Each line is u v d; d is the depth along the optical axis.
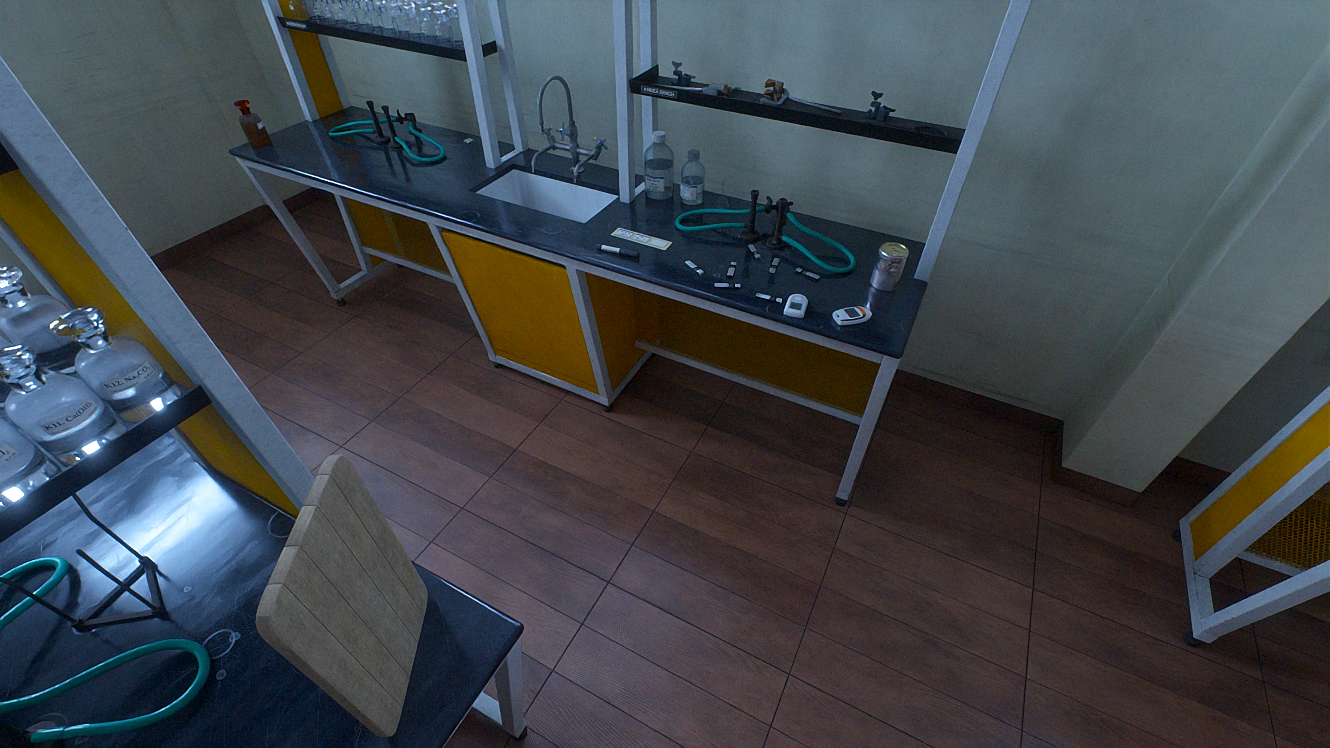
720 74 2.029
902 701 1.608
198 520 1.070
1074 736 1.550
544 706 1.592
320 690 0.865
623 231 1.817
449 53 1.947
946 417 2.371
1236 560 1.923
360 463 2.181
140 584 0.981
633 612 1.782
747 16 1.875
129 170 2.830
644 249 1.747
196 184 3.098
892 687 1.634
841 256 1.727
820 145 2.022
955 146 1.425
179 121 2.943
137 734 0.822
